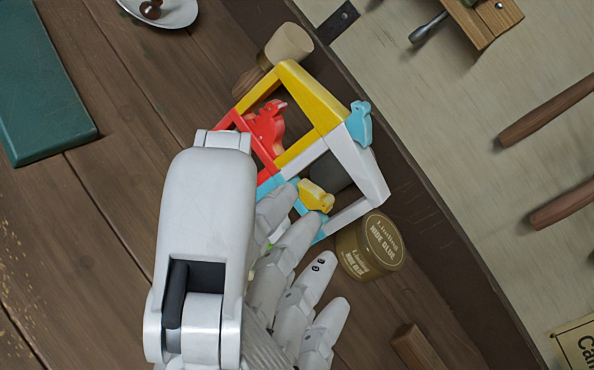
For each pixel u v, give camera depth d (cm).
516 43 53.4
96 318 36.0
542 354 67.3
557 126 54.5
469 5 49.9
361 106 35.5
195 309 8.0
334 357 51.1
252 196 9.5
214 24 66.5
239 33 69.5
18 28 40.8
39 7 46.1
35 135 37.6
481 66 57.0
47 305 33.5
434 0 56.7
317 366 18.9
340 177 60.8
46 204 37.6
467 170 63.5
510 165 60.0
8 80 37.8
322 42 65.3
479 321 68.9
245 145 11.8
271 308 17.6
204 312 8.0
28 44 41.0
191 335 7.8
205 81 59.2
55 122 39.7
